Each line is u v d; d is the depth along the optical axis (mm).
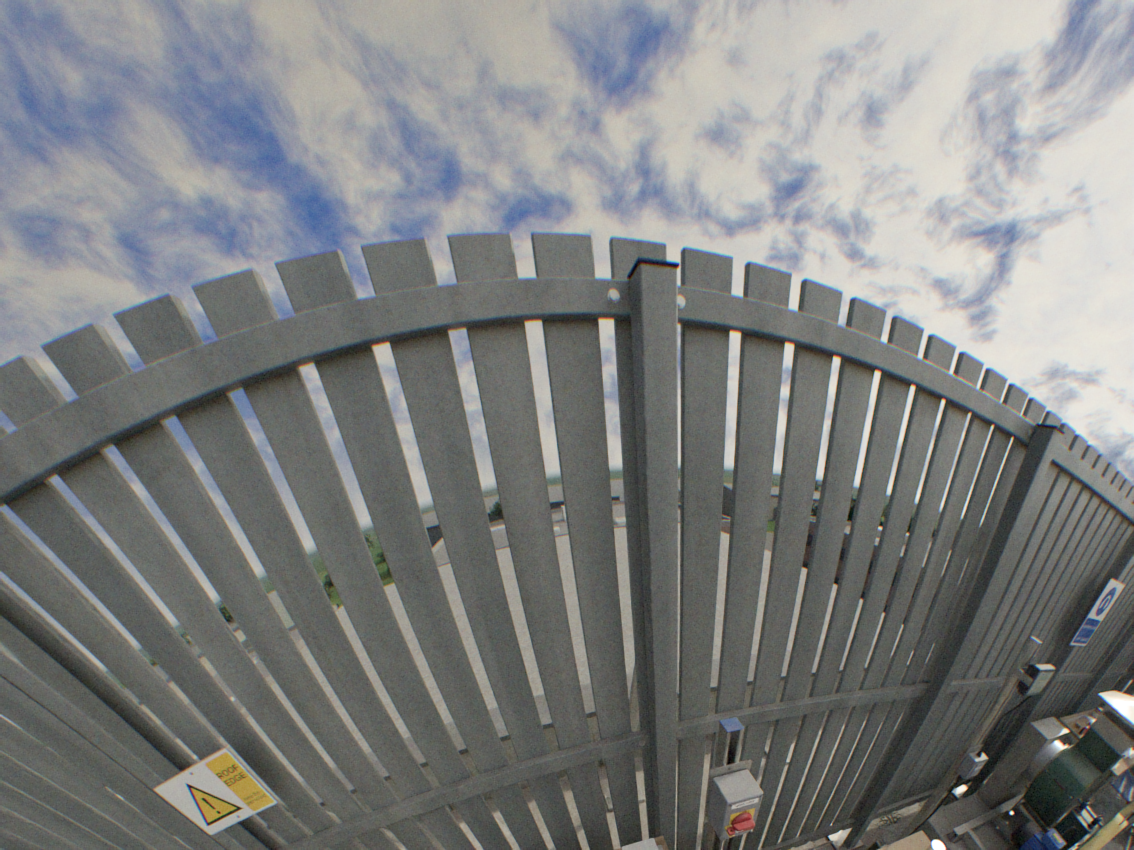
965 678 1328
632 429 448
